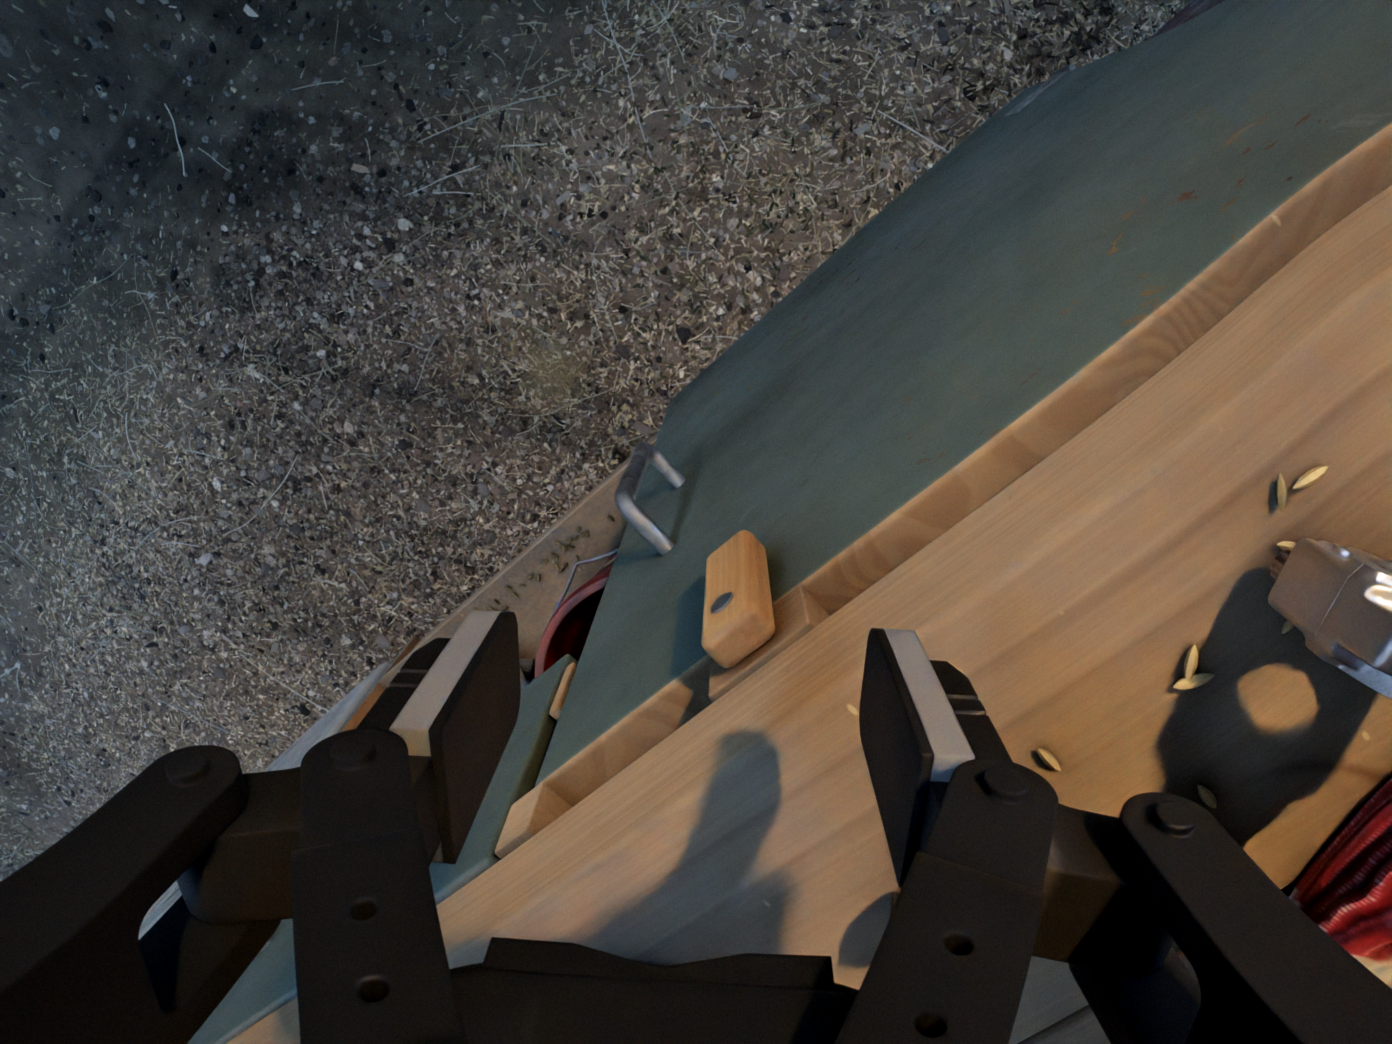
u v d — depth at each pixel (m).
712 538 0.376
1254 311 0.184
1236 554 0.179
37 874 0.071
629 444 1.106
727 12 0.912
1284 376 0.164
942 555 0.208
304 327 1.065
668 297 1.033
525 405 1.090
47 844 1.444
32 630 1.262
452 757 0.105
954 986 0.060
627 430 1.099
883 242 0.705
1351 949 0.198
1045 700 0.194
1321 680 0.190
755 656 0.240
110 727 1.326
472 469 1.127
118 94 0.956
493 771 0.126
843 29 0.914
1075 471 0.193
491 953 0.070
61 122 0.972
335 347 1.073
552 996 0.065
